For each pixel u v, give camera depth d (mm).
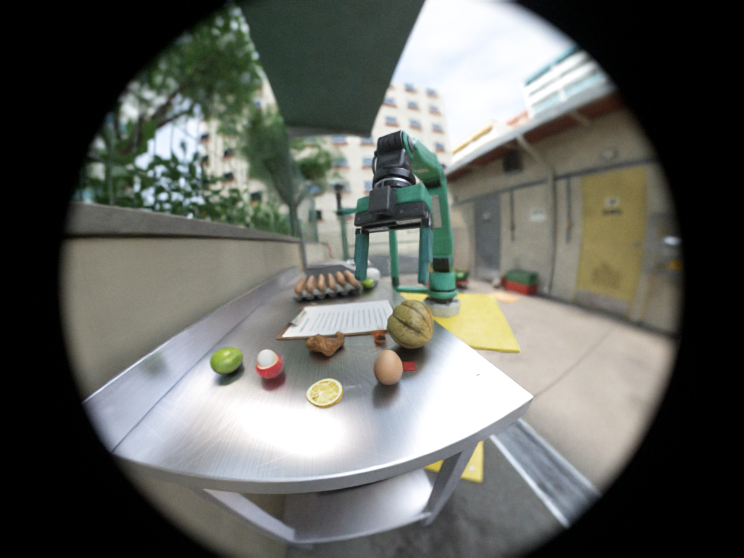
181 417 152
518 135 1753
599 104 814
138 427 112
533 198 2485
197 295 362
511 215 3022
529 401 166
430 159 350
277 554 234
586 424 530
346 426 177
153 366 175
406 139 228
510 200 2998
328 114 1427
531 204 2557
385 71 897
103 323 122
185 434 131
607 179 1235
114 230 141
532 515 290
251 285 691
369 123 1583
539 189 2322
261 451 136
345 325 444
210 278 423
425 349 321
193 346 281
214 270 445
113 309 142
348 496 393
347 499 382
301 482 114
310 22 496
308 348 331
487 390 200
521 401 167
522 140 1745
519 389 186
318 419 186
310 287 716
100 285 123
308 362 306
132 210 171
